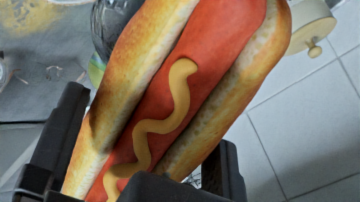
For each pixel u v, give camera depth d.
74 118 0.129
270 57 0.099
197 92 0.111
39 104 0.640
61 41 0.483
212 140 0.131
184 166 0.140
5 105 0.595
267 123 0.677
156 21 0.105
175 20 0.100
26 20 0.414
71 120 0.127
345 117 0.573
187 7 0.097
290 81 0.634
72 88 0.137
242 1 0.087
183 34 0.104
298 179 0.646
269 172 0.686
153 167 0.147
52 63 0.528
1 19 0.396
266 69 0.103
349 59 0.556
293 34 0.479
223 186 0.137
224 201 0.086
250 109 0.700
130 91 0.121
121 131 0.141
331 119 0.591
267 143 0.682
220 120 0.119
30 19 0.415
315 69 0.599
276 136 0.667
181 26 0.103
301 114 0.627
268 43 0.097
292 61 0.626
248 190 0.723
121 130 0.139
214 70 0.103
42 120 0.711
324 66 0.587
